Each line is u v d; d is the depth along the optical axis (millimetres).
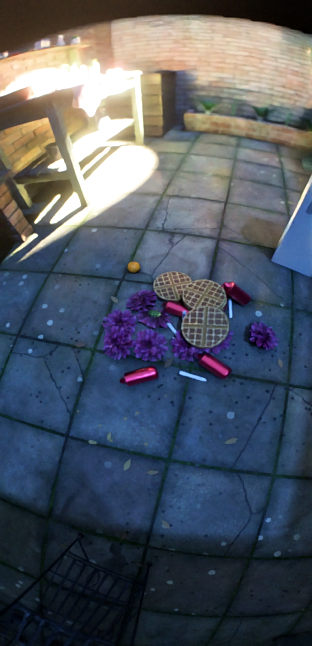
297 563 658
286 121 1483
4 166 910
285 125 1538
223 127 1650
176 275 1034
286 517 737
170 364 934
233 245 1150
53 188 1378
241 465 810
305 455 818
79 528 719
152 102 1273
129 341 916
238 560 679
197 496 773
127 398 893
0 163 881
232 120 1545
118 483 787
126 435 847
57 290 1056
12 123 625
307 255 973
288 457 817
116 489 779
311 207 737
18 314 1014
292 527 720
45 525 714
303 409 878
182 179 1372
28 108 553
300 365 938
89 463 809
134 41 628
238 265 1104
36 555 658
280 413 874
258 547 697
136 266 1043
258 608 576
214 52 795
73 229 1199
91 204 1279
